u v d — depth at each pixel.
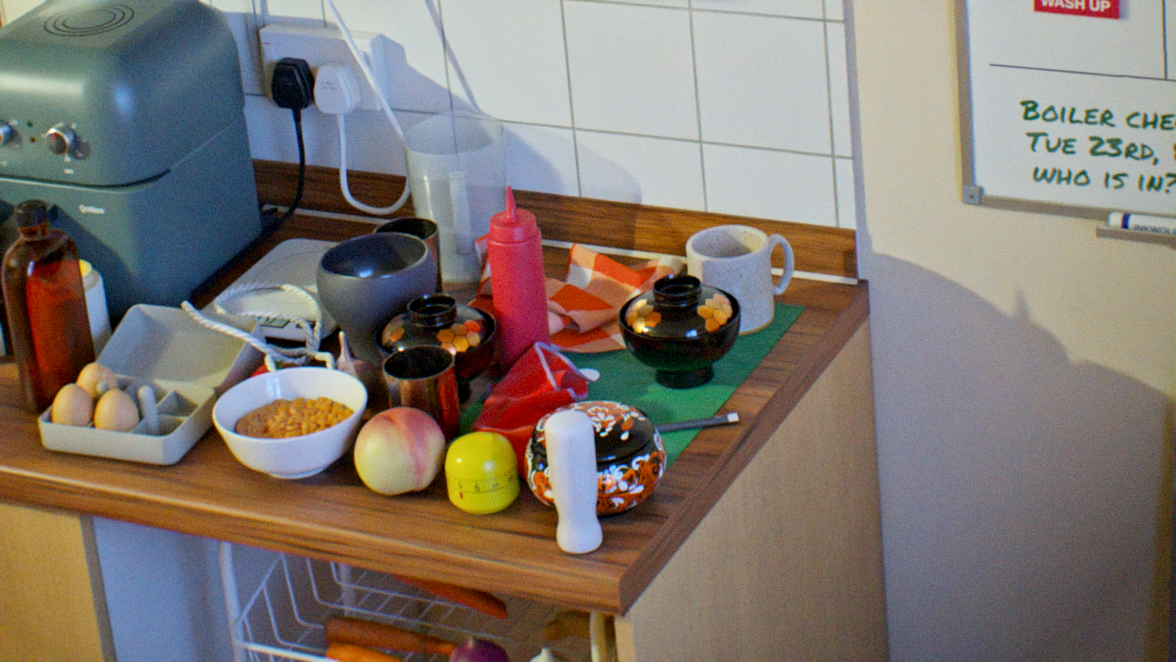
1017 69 2.888
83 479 2.815
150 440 2.813
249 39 3.307
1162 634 3.054
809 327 2.973
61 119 3.047
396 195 3.292
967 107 2.925
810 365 2.932
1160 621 3.050
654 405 2.846
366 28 3.235
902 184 3.006
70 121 3.042
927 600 3.174
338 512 2.709
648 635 2.622
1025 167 2.922
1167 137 2.841
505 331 2.893
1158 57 2.815
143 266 3.076
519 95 3.174
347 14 3.240
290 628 3.232
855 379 3.052
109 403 2.840
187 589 3.038
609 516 2.652
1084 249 2.937
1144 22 2.809
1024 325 2.999
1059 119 2.887
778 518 2.886
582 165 3.169
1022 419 3.039
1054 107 2.884
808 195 3.053
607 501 2.620
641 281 3.055
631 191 3.152
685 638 2.699
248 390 2.839
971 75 2.914
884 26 2.950
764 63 3.021
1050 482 3.051
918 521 3.143
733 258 2.939
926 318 3.049
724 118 3.066
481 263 3.134
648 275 3.080
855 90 2.992
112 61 3.043
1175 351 2.931
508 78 3.173
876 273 3.057
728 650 2.796
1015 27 2.873
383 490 2.712
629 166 3.142
